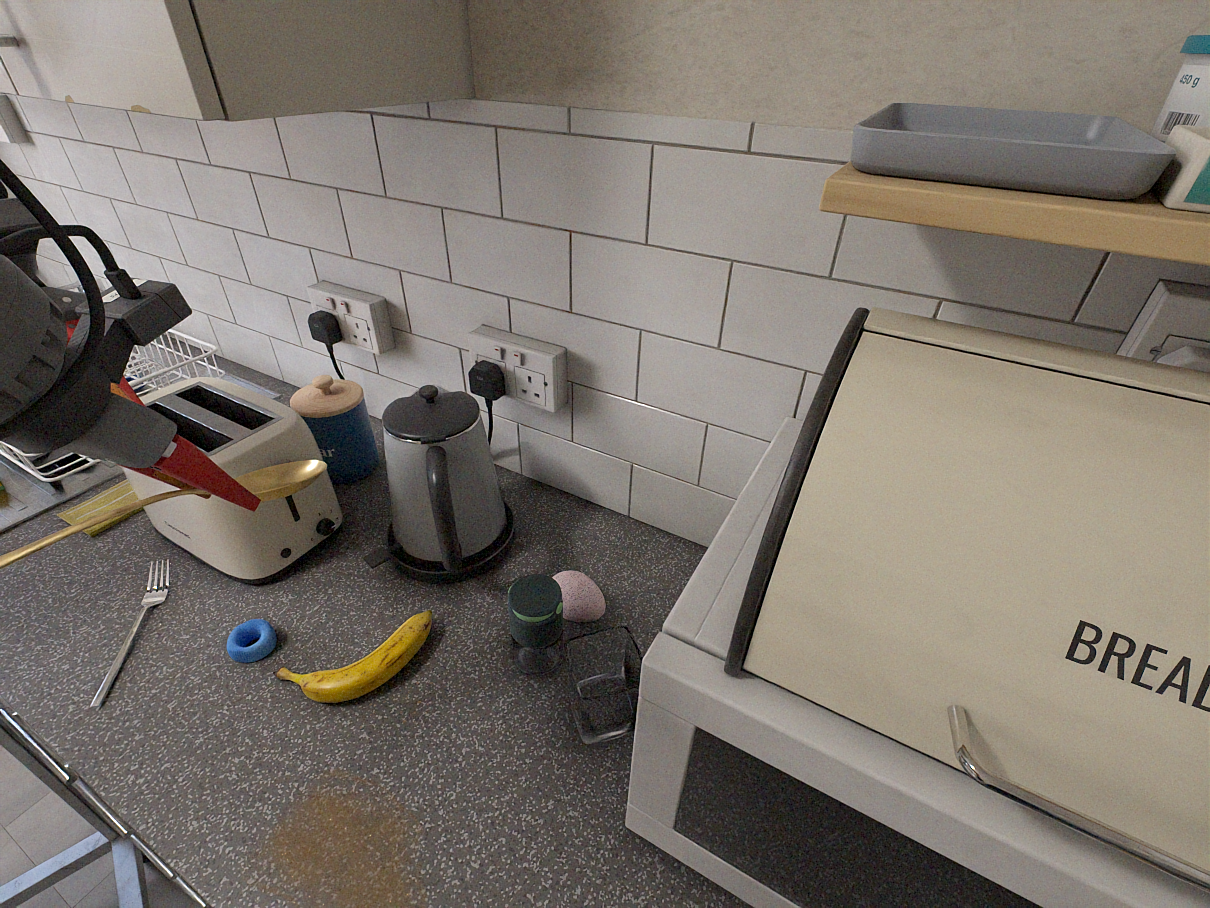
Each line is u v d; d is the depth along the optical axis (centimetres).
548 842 53.4
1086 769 28.5
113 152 109.7
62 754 58.8
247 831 53.6
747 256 60.5
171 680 65.7
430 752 59.8
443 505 64.7
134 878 114.9
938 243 51.6
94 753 59.0
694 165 58.6
